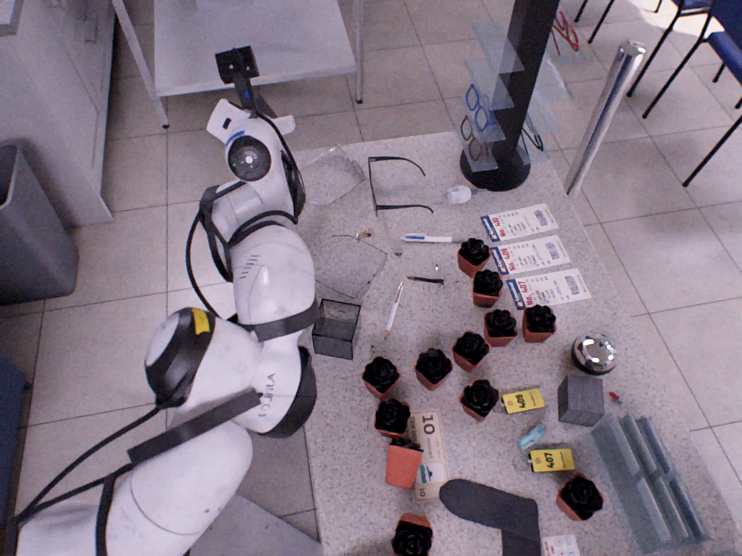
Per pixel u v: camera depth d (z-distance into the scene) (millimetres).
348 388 1055
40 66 1969
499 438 1007
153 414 698
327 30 2832
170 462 611
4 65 1782
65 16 2274
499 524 919
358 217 1283
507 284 1185
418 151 1402
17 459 1880
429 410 1032
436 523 928
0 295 2133
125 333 2140
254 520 1067
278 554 1036
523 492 957
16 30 1719
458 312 1149
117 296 2230
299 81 2969
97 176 2328
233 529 1058
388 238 1251
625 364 1090
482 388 985
